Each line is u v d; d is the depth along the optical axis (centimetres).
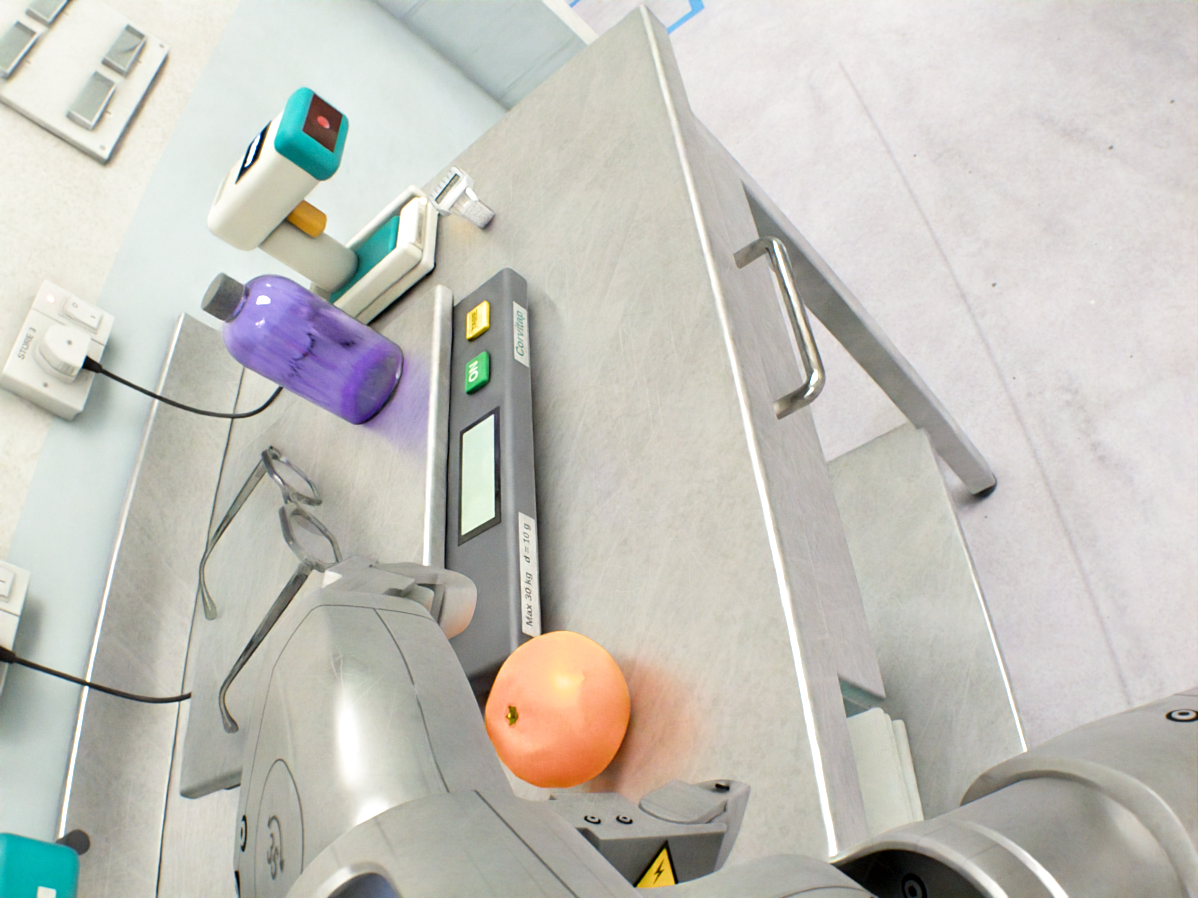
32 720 61.8
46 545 69.3
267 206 64.2
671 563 40.4
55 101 87.0
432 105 160.9
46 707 63.3
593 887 10.8
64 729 63.7
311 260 71.4
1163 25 129.5
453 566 46.7
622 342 49.7
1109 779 13.9
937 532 101.2
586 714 35.1
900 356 100.1
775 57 204.1
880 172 164.6
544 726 35.3
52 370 72.6
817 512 51.0
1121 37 135.3
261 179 62.1
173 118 103.7
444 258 70.3
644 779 36.3
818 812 30.4
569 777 35.7
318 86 133.3
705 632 37.5
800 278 86.2
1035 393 124.4
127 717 67.0
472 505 47.6
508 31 171.4
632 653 39.8
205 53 114.0
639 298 50.3
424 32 169.9
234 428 88.7
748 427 40.7
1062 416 119.9
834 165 174.4
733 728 34.5
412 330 58.2
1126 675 99.6
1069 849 12.6
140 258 90.8
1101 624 104.6
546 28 171.5
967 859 12.4
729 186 70.3
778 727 33.1
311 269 72.2
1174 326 111.9
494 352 52.9
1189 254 113.7
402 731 14.7
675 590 39.6
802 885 12.4
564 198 61.1
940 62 164.9
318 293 75.7
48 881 47.1
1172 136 121.9
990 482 120.8
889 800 84.5
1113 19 137.9
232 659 57.3
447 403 53.4
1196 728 14.9
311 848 13.3
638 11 66.4
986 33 159.0
